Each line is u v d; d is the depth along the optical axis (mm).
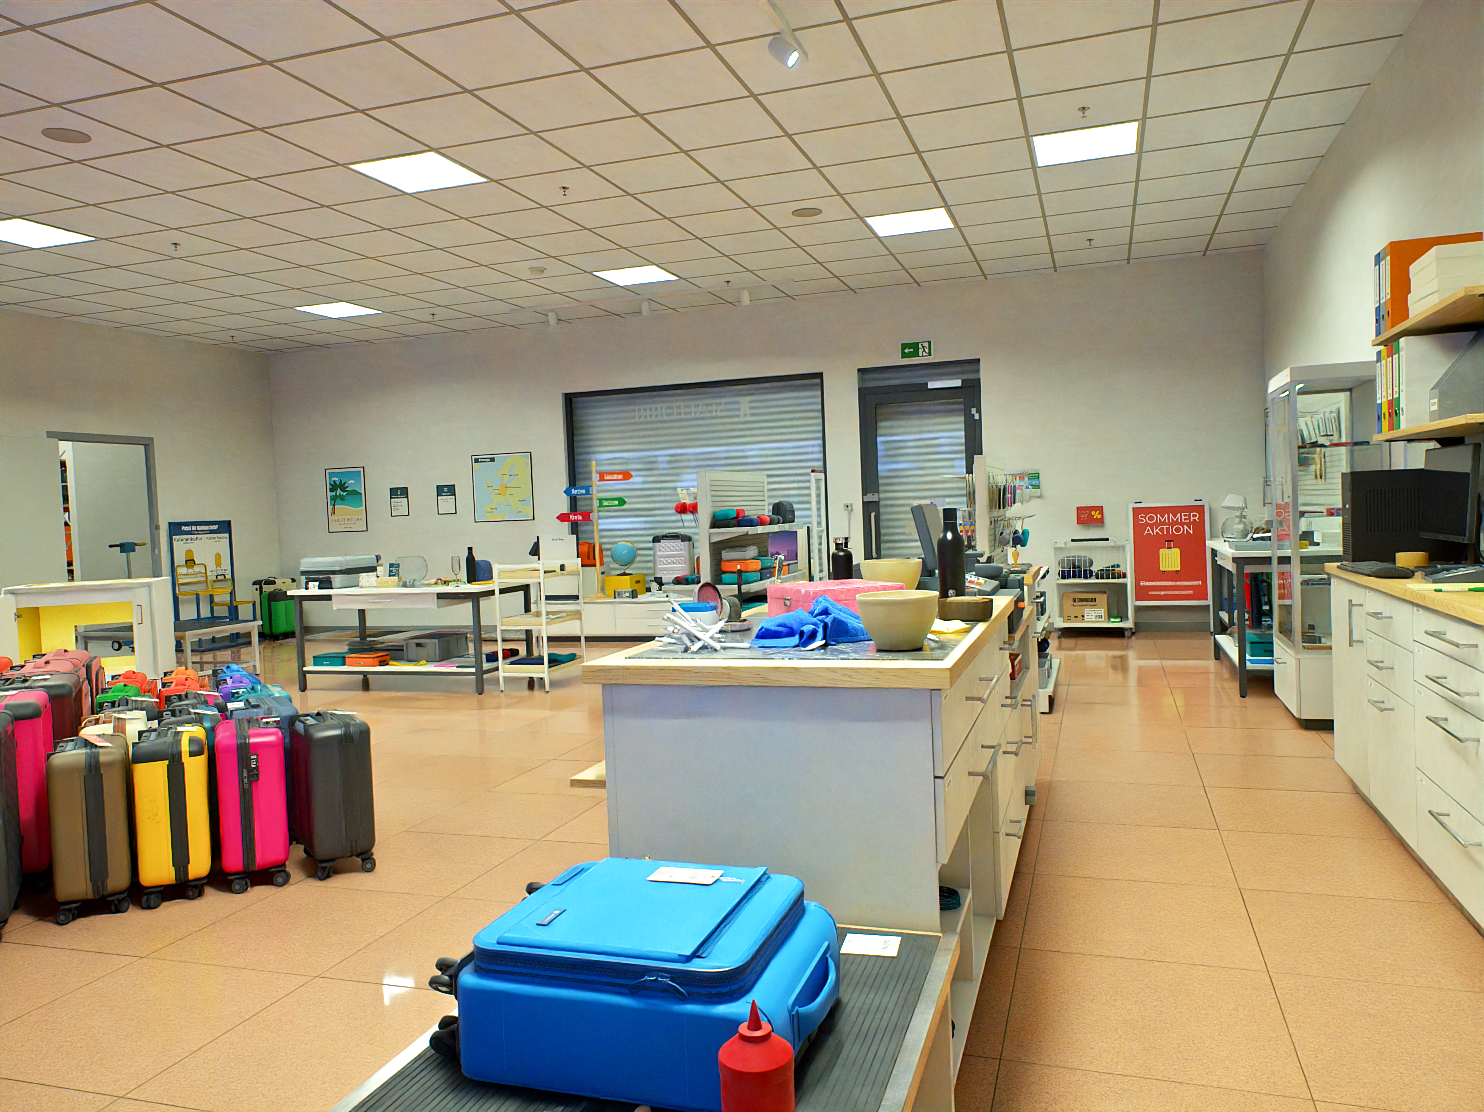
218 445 11583
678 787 2068
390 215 6970
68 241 7370
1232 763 4769
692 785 2059
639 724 2088
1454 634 2819
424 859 3872
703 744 2047
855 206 7186
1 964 3101
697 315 10635
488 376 11417
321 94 4990
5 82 4757
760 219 7408
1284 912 3082
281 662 9731
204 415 11416
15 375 9473
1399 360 3874
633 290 9582
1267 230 8374
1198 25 4644
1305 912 3077
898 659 1983
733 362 10541
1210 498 9238
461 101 5129
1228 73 5192
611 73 4871
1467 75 4024
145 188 6259
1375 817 3927
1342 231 6086
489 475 11470
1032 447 9683
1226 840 3728
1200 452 9245
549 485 11253
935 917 1922
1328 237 6455
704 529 6595
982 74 5061
